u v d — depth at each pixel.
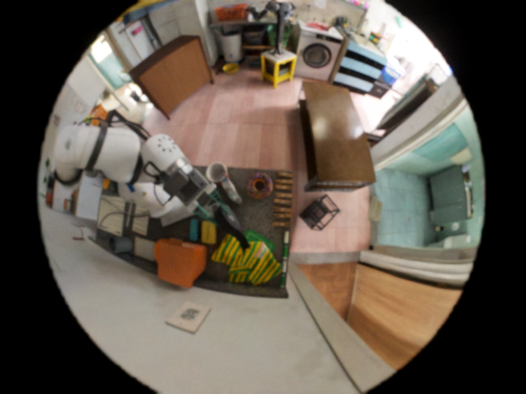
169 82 1.342
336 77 1.675
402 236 1.349
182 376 0.080
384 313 0.684
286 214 0.557
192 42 1.112
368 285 1.024
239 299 0.407
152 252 0.528
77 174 0.142
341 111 1.236
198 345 0.173
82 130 0.110
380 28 0.818
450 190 0.941
